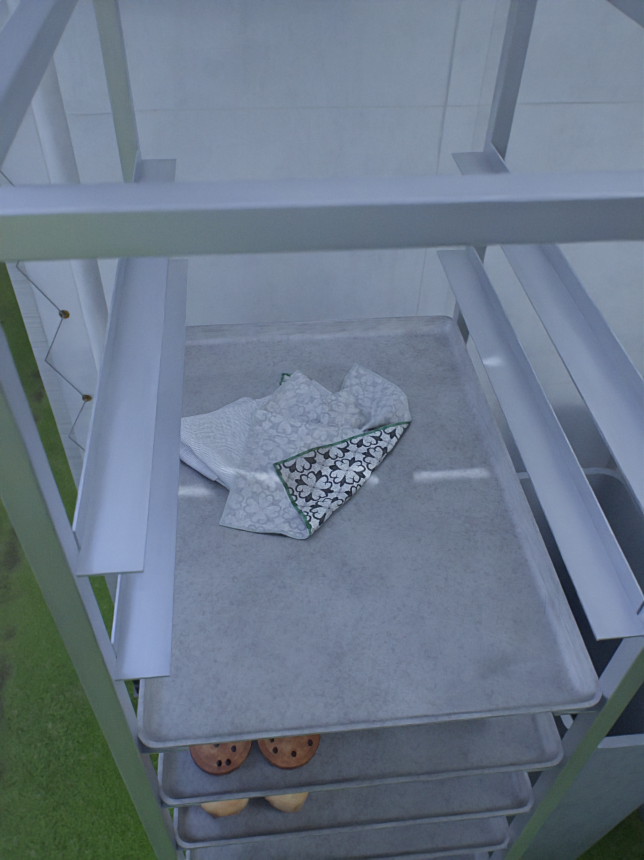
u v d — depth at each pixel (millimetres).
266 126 1113
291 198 323
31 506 439
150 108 1076
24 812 1640
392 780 816
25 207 311
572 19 1052
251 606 826
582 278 1369
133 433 597
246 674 767
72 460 1558
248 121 1105
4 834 1598
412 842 1067
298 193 326
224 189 327
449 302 1374
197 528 903
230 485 934
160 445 797
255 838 907
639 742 1020
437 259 1303
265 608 824
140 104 1070
